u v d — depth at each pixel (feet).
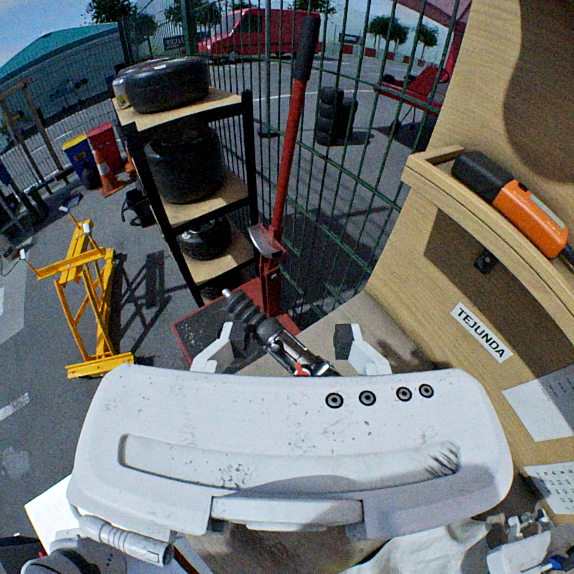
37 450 2.885
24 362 3.871
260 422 0.307
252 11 20.419
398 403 0.319
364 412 0.313
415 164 0.654
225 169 3.173
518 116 0.525
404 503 0.189
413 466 0.248
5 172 5.067
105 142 7.182
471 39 0.477
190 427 0.295
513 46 0.374
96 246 3.476
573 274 0.476
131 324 4.676
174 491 0.221
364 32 0.889
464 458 0.234
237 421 0.307
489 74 0.518
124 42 5.473
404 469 0.247
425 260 1.278
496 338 1.033
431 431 0.277
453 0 5.862
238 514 0.186
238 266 3.678
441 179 0.606
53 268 3.445
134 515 0.189
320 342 1.674
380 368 0.403
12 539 1.406
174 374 0.367
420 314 1.496
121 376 0.353
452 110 0.734
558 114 0.392
